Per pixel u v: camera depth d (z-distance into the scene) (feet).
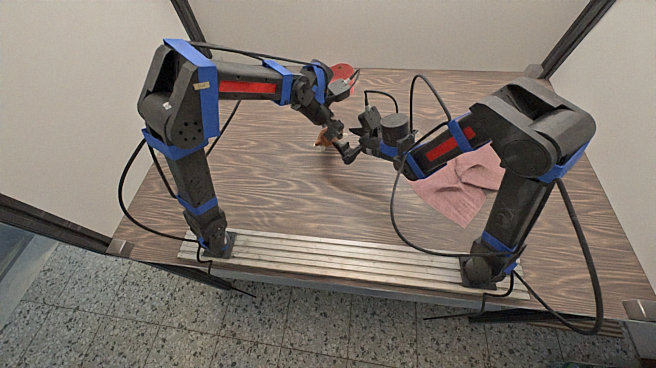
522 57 2.953
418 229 2.177
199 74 1.036
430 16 2.700
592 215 2.154
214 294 4.514
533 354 3.827
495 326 4.035
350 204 2.333
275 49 3.250
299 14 2.846
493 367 3.775
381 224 2.219
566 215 2.167
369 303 4.302
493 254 1.365
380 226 2.210
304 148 2.695
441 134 1.382
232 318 4.303
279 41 3.150
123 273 4.795
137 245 2.246
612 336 3.868
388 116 1.868
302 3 2.744
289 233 2.224
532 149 0.945
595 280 0.890
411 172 1.752
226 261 2.030
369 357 3.922
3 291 4.750
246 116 2.986
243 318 4.294
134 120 2.439
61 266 4.932
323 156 2.627
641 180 1.981
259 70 1.407
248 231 2.149
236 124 2.929
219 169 2.617
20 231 5.369
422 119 2.809
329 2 2.703
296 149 2.694
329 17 2.834
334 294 4.404
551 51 2.841
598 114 2.371
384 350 3.956
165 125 1.079
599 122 2.355
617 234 2.063
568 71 2.746
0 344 4.300
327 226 2.237
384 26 2.845
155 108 1.103
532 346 3.877
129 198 2.454
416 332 4.053
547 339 3.911
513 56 2.956
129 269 4.827
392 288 1.953
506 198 1.218
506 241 1.356
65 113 1.850
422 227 2.184
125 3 2.249
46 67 1.714
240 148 2.744
